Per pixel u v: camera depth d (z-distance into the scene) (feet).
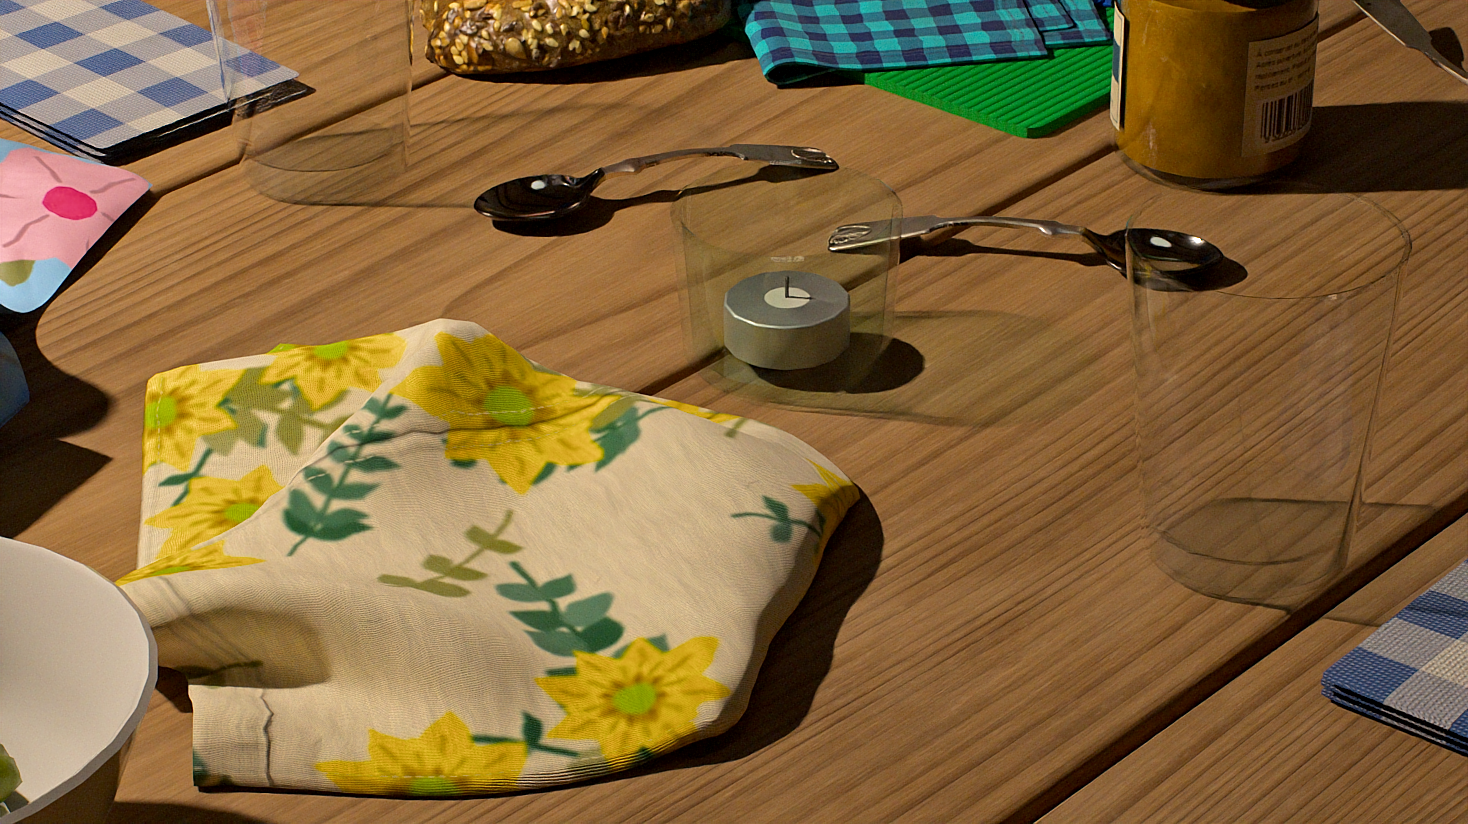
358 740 2.817
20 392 3.251
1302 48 3.676
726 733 2.848
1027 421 3.297
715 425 3.131
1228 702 2.883
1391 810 2.748
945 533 3.120
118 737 2.491
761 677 2.919
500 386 3.182
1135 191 3.734
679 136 3.873
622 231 3.666
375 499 3.065
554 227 3.676
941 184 3.758
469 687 2.830
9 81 3.962
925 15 4.091
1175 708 2.892
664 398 3.344
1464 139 3.839
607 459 3.123
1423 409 3.309
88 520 3.159
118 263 3.612
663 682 2.851
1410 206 3.694
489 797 2.773
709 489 3.053
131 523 3.153
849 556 3.087
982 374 3.379
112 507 3.178
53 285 3.553
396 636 2.852
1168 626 2.982
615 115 3.924
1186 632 2.973
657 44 4.020
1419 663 2.884
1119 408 3.317
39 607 2.717
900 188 3.750
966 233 3.650
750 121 3.906
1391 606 3.009
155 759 2.825
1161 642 2.960
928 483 3.197
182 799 2.776
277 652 2.892
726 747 2.830
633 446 3.121
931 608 3.011
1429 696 2.842
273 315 3.506
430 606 2.871
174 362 3.421
